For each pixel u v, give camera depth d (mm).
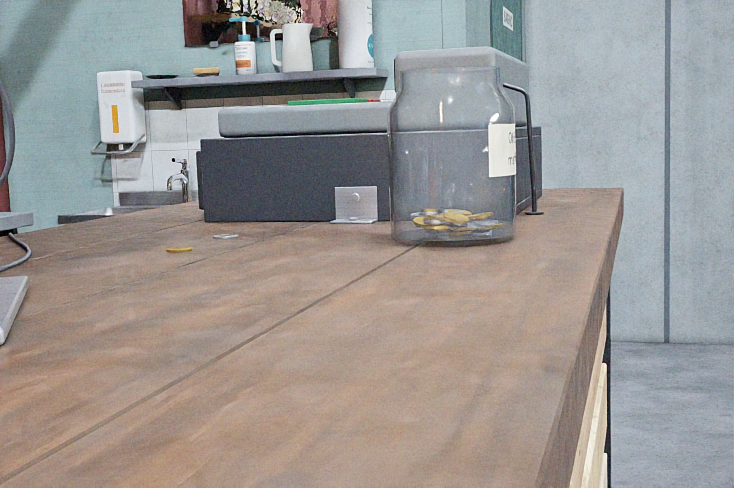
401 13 3132
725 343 4551
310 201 1084
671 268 4578
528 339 460
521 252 768
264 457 307
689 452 3104
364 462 299
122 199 3493
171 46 3383
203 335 495
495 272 670
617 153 4581
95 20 3455
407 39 3137
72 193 3575
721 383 3889
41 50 3535
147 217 1223
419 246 829
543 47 4617
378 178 1057
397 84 1049
